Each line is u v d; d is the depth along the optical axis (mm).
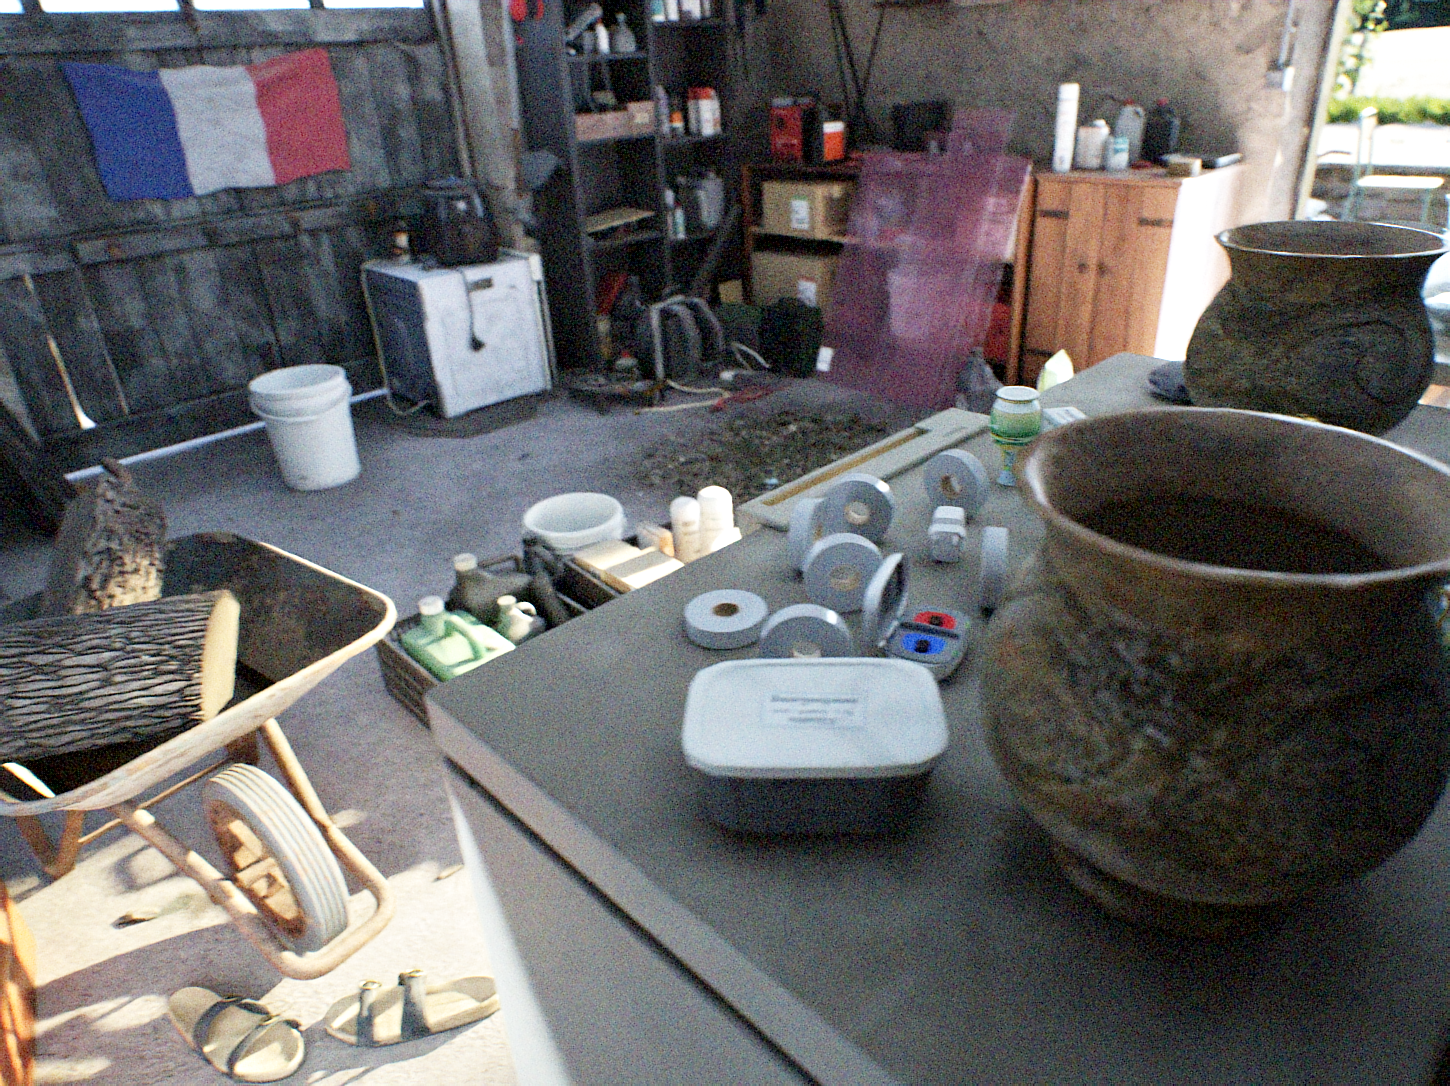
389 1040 1487
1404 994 538
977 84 4323
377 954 1650
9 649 1405
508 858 836
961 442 1295
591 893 729
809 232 4399
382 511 3300
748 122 5138
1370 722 459
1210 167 3508
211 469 3736
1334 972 553
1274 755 459
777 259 4690
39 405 3584
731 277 4967
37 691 1375
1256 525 617
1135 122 3750
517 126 3988
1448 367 1370
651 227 4562
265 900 1673
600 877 702
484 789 836
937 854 648
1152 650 480
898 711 675
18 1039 1460
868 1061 522
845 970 570
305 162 3965
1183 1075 503
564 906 777
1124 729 486
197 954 1669
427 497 3388
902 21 4469
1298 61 3470
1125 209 3457
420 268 4063
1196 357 1130
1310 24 3455
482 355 4104
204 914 1748
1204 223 3514
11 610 1729
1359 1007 532
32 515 3390
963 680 821
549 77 3979
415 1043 1496
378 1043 1484
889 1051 523
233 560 1936
